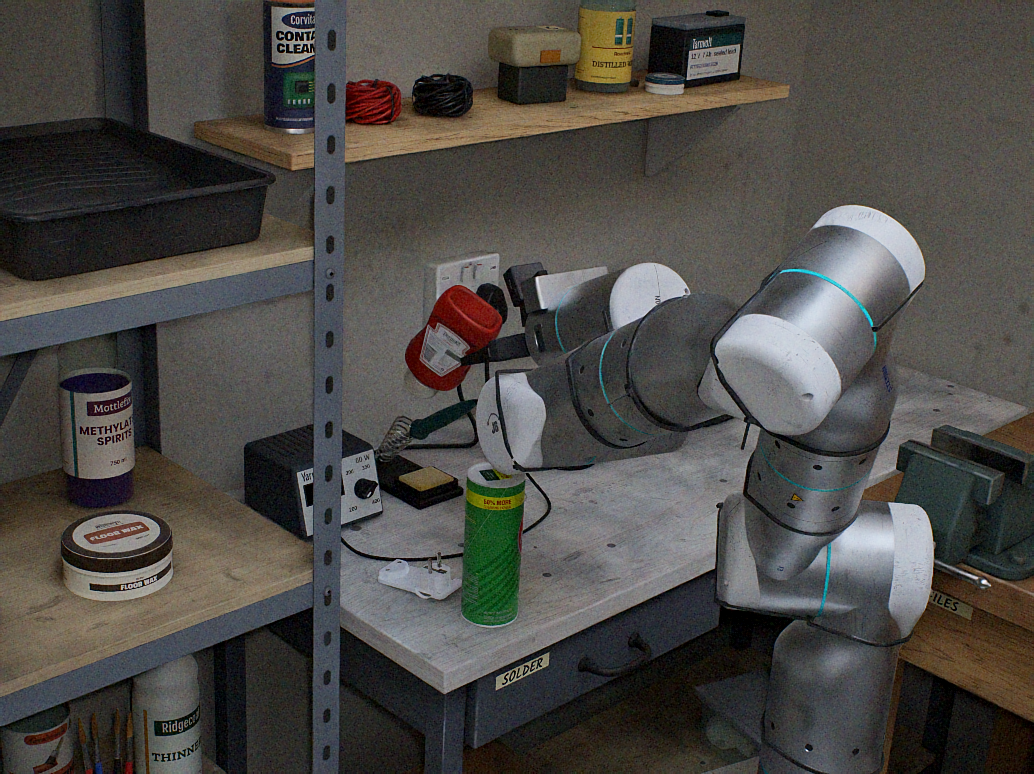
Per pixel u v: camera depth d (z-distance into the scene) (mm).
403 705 1775
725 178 2581
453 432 2231
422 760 2482
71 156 1585
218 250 1447
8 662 1411
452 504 2004
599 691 2780
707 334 1187
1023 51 2341
